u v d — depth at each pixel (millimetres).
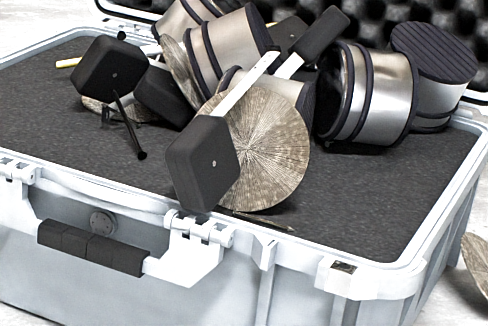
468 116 1084
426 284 961
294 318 834
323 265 771
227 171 826
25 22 1821
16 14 1862
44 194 910
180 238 831
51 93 1068
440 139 1041
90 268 919
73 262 926
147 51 1076
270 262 800
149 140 976
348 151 991
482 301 1069
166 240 865
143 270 862
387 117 949
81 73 995
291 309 832
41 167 888
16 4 1921
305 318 829
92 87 1001
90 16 1883
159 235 867
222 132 812
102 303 929
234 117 849
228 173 827
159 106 988
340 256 784
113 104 985
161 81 994
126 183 888
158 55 1086
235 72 876
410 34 1035
